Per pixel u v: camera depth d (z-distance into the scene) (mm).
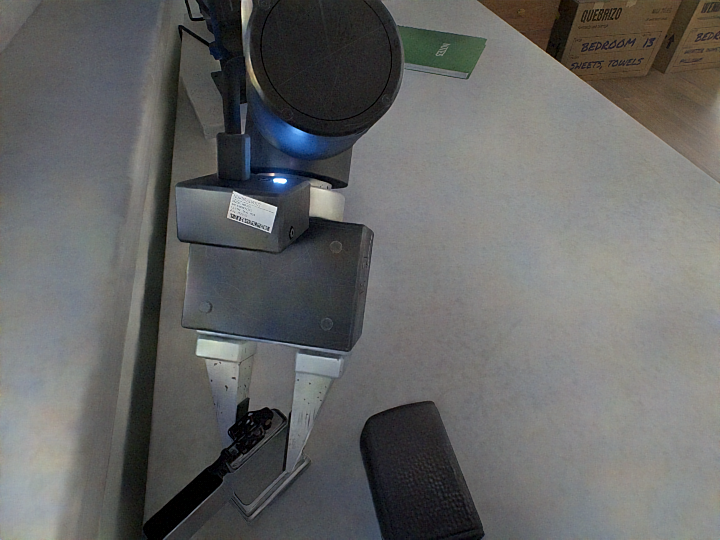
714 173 1818
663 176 516
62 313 235
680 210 474
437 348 352
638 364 344
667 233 448
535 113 616
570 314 377
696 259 423
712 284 402
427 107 625
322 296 225
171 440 300
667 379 336
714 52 2453
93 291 245
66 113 380
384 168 522
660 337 362
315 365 236
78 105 390
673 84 2382
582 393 327
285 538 261
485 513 272
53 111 382
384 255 423
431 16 883
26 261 260
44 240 273
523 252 428
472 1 950
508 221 459
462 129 584
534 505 275
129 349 341
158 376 333
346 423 310
